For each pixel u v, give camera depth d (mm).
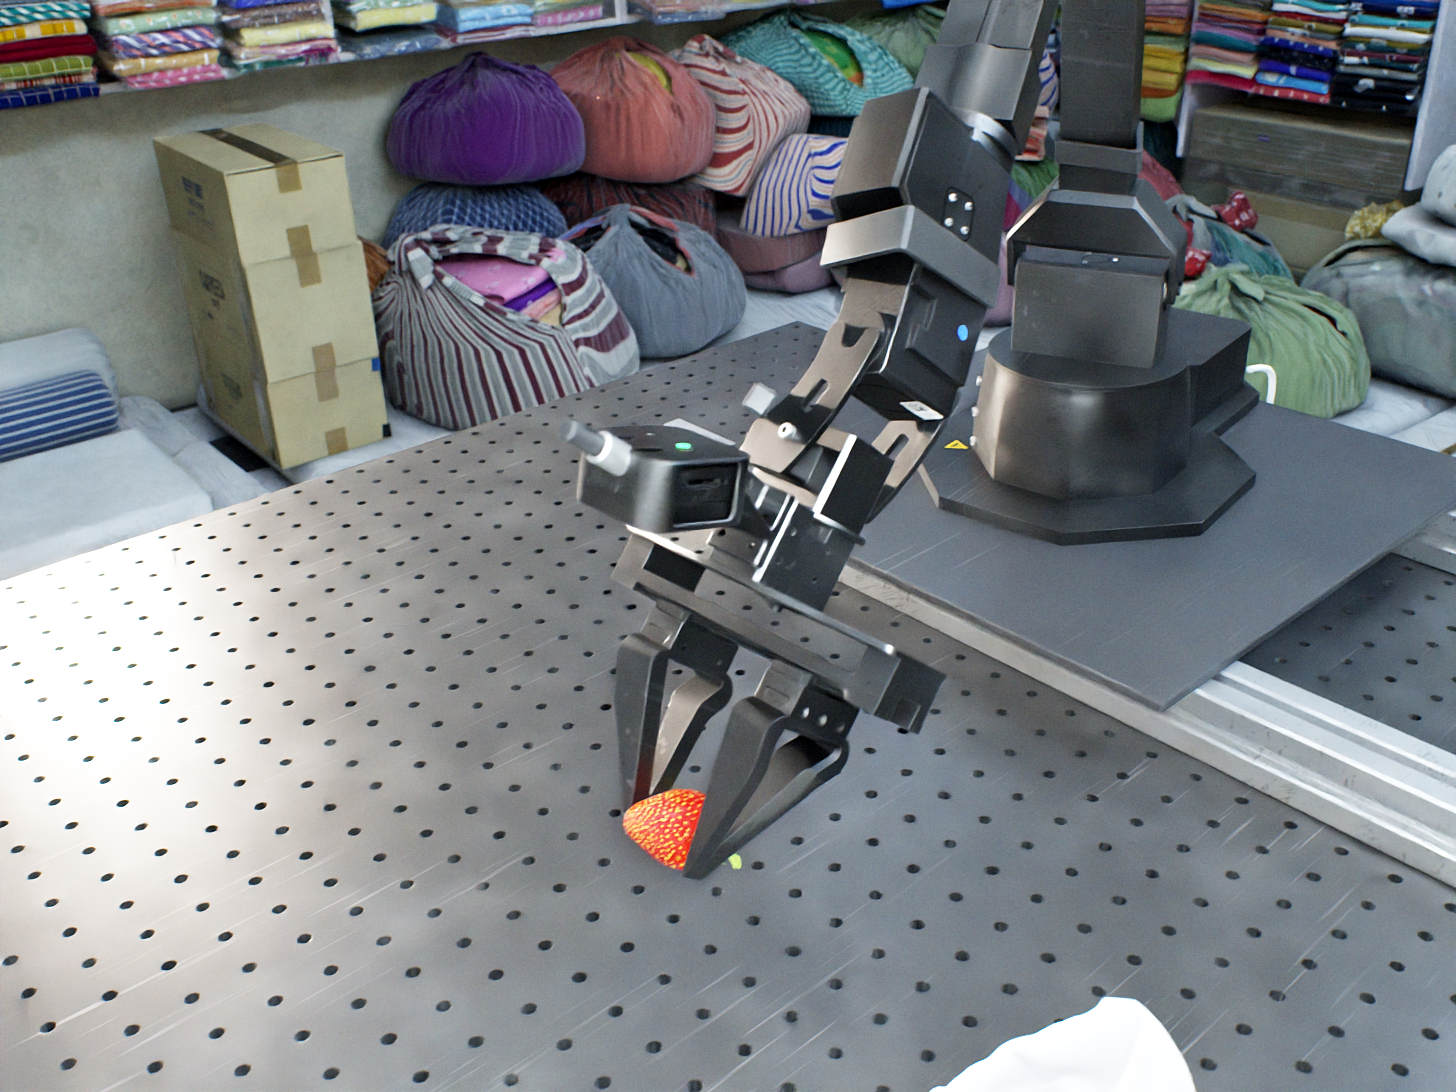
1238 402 965
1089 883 619
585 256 3241
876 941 592
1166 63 3924
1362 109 3857
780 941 594
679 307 3406
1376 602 827
